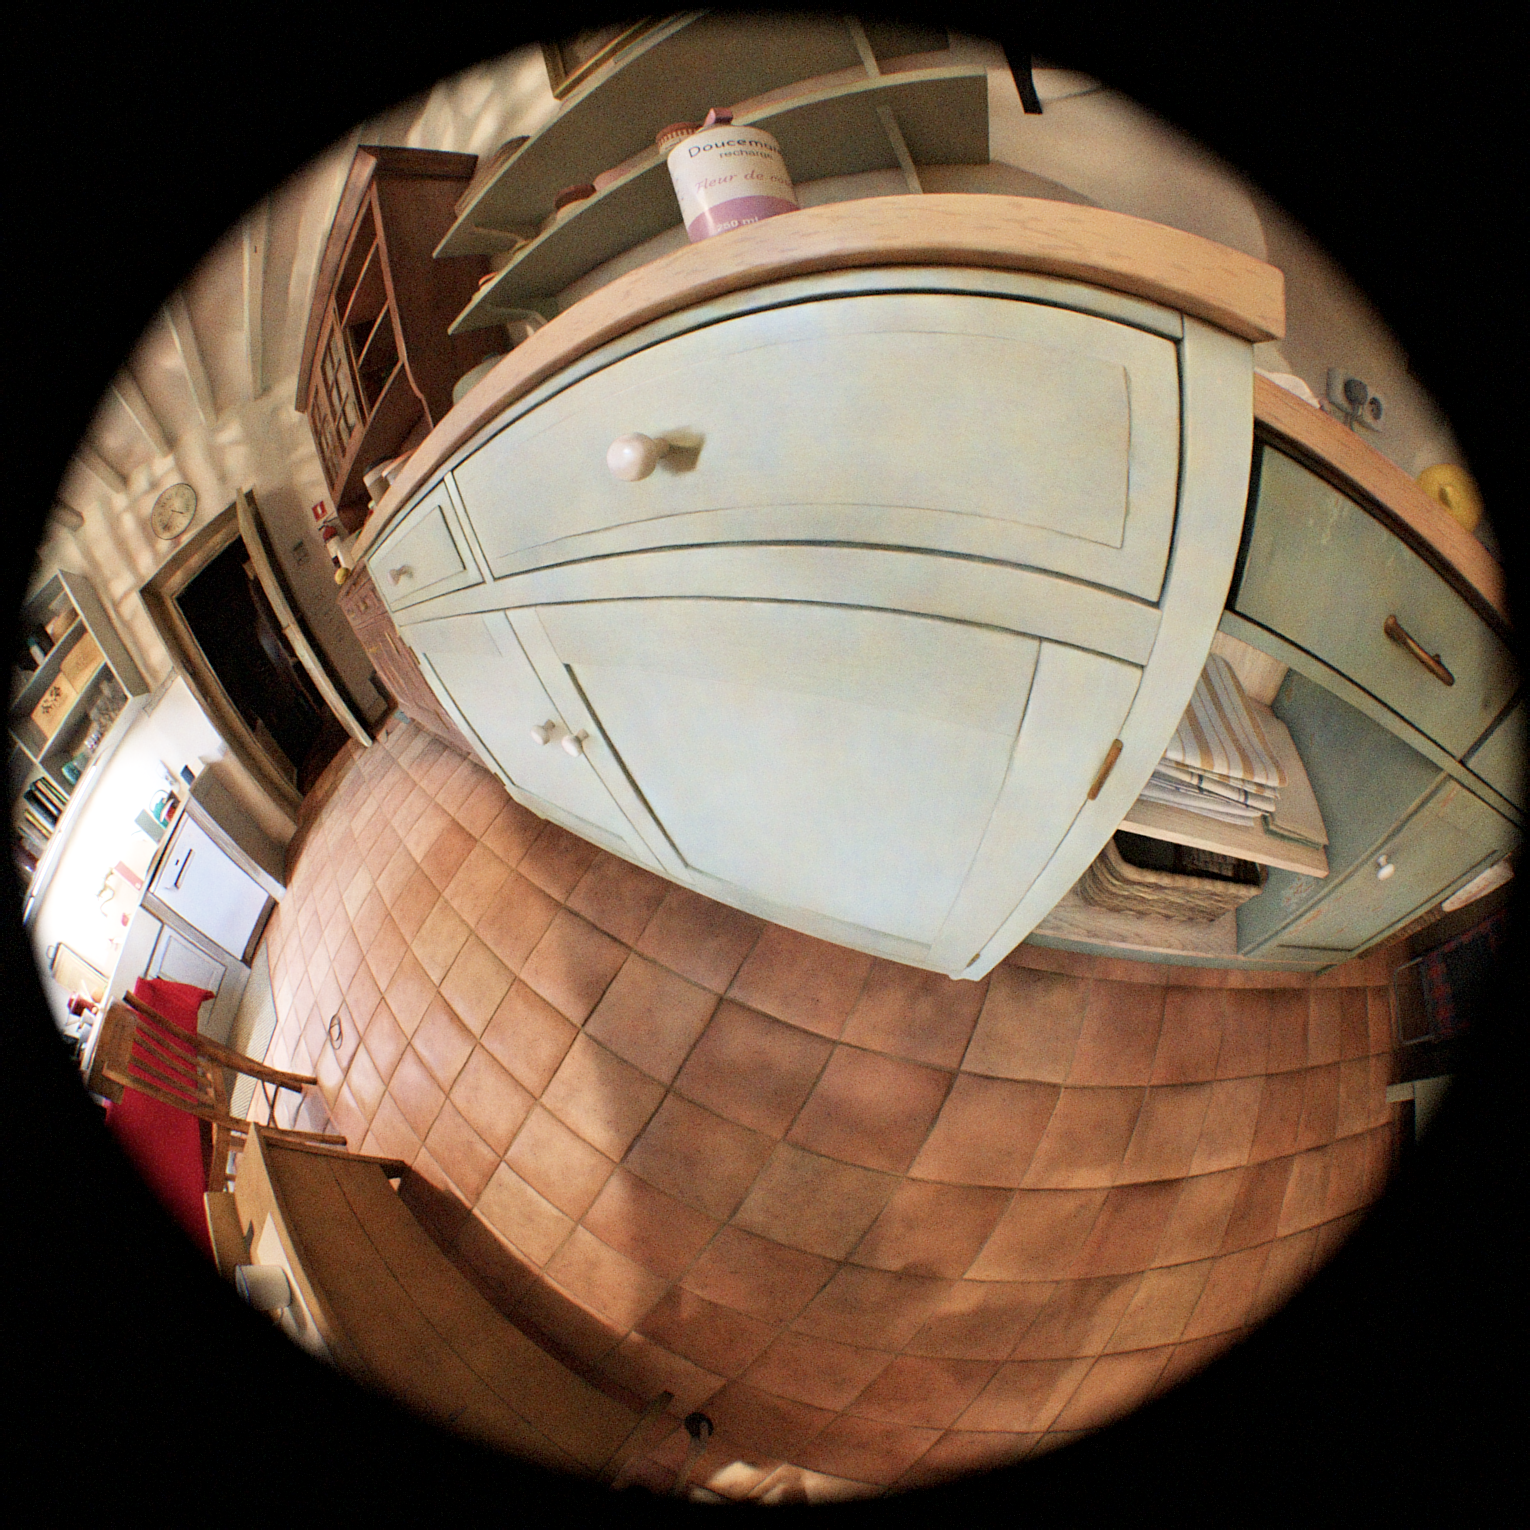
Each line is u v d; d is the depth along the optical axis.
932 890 0.416
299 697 2.432
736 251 0.068
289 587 1.184
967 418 0.115
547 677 0.429
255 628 1.651
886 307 0.087
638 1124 0.520
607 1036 0.659
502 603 0.364
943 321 0.083
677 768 0.458
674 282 0.085
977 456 0.127
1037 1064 0.474
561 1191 0.383
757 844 0.509
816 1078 0.569
